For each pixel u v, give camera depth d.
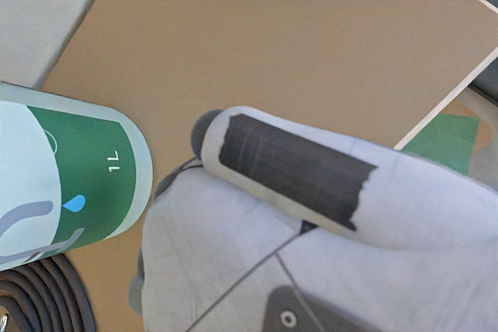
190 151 0.186
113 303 0.209
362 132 0.156
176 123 0.189
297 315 0.055
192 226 0.069
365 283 0.052
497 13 0.137
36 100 0.137
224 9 0.176
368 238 0.055
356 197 0.055
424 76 0.146
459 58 0.142
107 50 0.203
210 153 0.071
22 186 0.116
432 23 0.144
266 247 0.060
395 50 0.150
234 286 0.063
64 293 0.213
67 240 0.149
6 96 0.124
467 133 0.452
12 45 0.196
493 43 0.137
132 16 0.196
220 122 0.071
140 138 0.188
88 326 0.208
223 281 0.065
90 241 0.171
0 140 0.110
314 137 0.064
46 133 0.129
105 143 0.158
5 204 0.111
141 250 0.091
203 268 0.068
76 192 0.139
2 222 0.112
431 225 0.050
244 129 0.068
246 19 0.173
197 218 0.068
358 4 0.154
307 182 0.059
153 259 0.080
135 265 0.202
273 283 0.058
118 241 0.206
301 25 0.163
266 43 0.170
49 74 0.219
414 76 0.148
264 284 0.059
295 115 0.166
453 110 0.457
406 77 0.149
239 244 0.063
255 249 0.061
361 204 0.055
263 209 0.065
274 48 0.168
